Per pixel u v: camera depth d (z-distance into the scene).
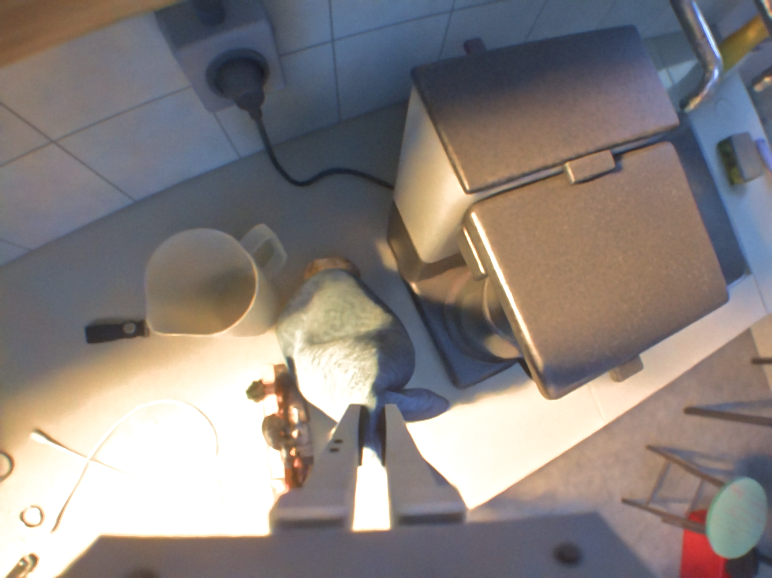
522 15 0.460
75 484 0.433
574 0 0.469
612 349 0.261
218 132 0.416
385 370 0.228
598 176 0.257
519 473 0.592
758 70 1.183
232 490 0.487
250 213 0.488
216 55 0.275
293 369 0.472
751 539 1.317
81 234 0.434
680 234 0.276
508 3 0.427
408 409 0.233
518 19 0.465
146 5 0.077
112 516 0.447
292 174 0.501
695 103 0.384
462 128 0.221
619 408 0.637
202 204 0.472
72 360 0.434
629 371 0.309
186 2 0.256
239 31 0.267
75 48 0.243
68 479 0.433
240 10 0.265
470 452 0.571
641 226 0.267
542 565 0.079
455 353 0.532
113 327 0.435
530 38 0.517
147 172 0.413
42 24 0.067
